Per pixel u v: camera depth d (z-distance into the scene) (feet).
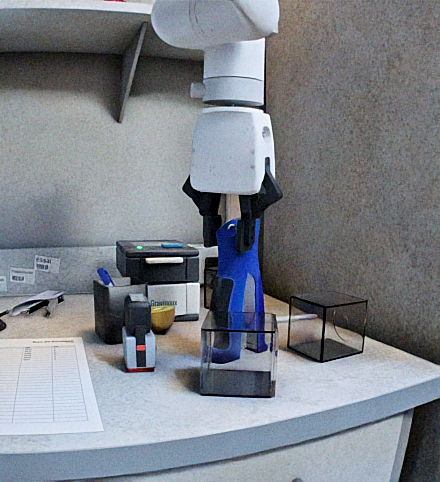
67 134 3.081
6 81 2.860
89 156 3.159
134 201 3.319
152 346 1.759
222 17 1.409
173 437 1.257
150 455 1.221
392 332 2.259
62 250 3.073
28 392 1.474
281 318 2.549
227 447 1.315
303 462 1.522
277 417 1.397
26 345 1.976
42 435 1.190
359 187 2.505
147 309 1.753
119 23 2.496
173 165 3.403
